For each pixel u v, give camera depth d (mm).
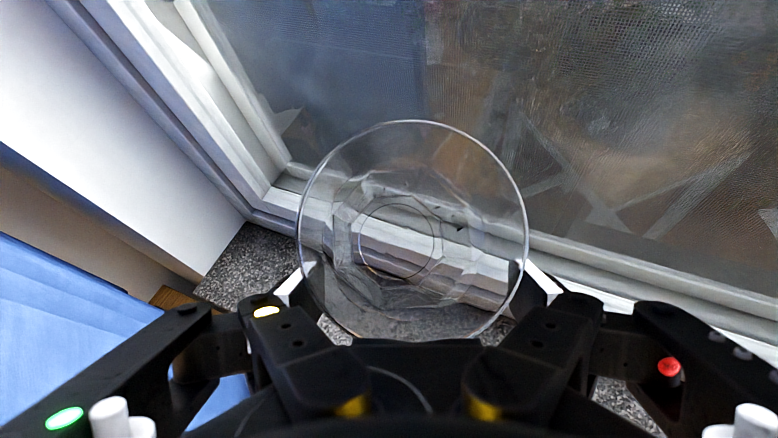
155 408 76
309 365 59
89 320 252
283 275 526
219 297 519
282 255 546
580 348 72
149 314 332
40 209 512
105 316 268
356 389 53
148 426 66
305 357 62
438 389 65
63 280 257
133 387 70
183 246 497
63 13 300
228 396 354
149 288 711
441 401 62
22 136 309
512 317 472
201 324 95
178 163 454
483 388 52
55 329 209
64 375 198
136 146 400
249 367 101
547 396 53
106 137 370
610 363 93
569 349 66
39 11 297
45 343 198
